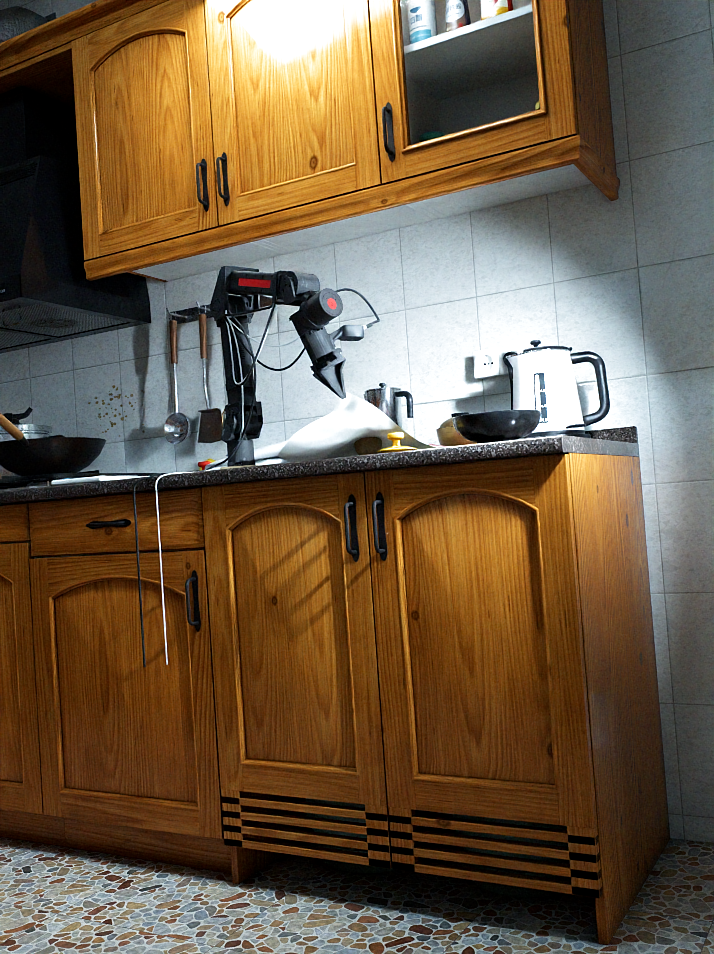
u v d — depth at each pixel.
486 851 1.888
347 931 1.785
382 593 1.851
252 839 2.018
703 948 1.625
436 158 2.060
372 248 2.517
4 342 3.053
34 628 2.324
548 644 1.687
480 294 2.367
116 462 2.965
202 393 2.798
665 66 2.146
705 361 2.105
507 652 1.729
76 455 2.609
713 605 2.098
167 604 2.123
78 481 2.313
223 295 2.121
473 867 1.967
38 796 2.319
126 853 2.265
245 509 2.012
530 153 1.956
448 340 2.410
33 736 2.327
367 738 1.868
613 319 2.205
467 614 1.768
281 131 2.263
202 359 2.699
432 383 2.432
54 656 2.297
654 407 2.160
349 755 1.897
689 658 2.123
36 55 2.666
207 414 2.713
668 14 2.143
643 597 2.096
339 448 1.973
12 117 2.818
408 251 2.465
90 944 1.806
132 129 2.494
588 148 1.959
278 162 2.268
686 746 2.127
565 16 1.919
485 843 1.747
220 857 2.127
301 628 1.948
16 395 3.185
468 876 1.763
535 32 1.952
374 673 1.860
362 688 1.873
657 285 2.156
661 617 2.153
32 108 2.826
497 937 1.718
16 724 2.367
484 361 2.340
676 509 2.136
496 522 1.739
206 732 2.064
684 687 2.128
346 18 2.170
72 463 2.621
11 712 2.371
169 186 2.433
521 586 1.716
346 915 1.855
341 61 2.187
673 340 2.139
